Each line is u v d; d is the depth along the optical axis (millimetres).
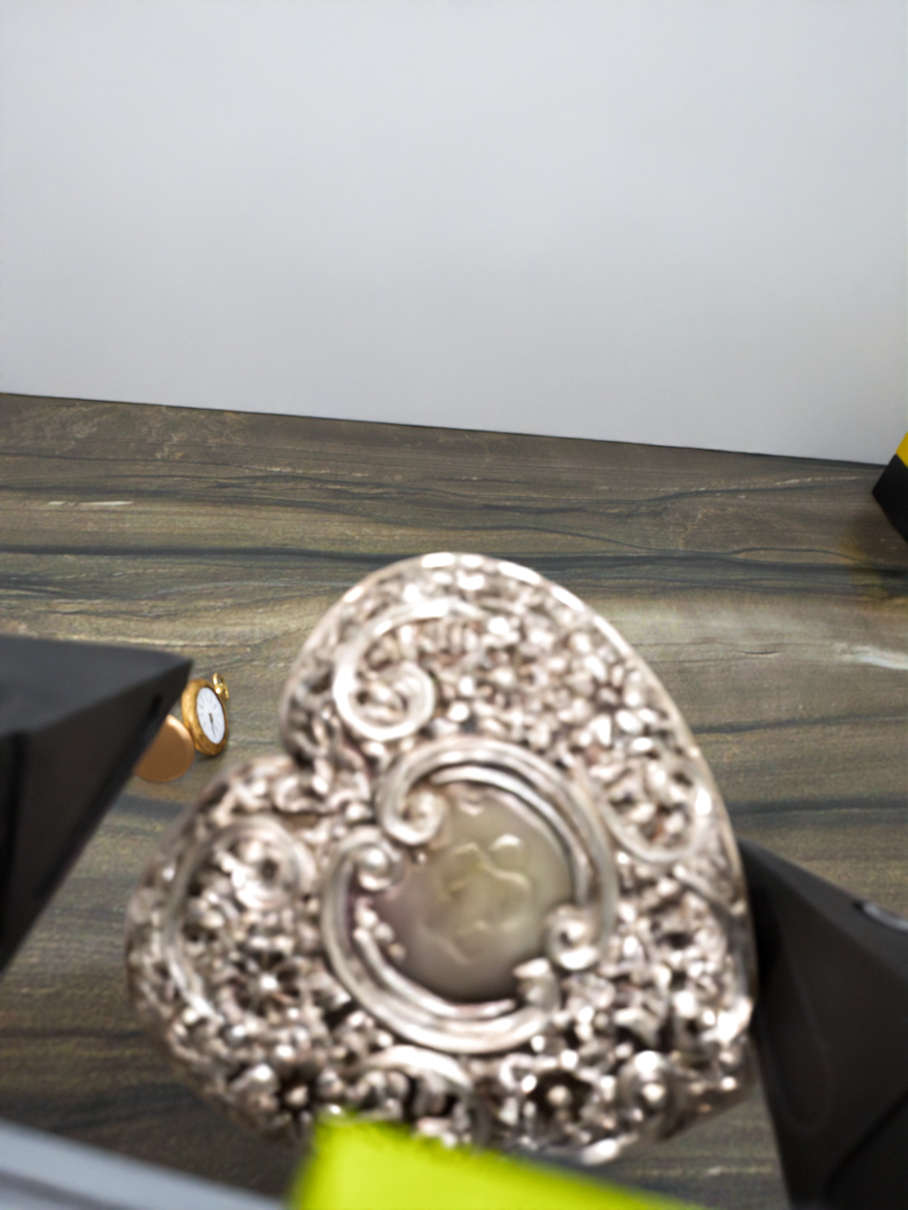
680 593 437
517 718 93
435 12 370
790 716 382
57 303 460
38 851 72
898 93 400
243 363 491
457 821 91
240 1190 226
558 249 450
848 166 424
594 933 89
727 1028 91
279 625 385
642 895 91
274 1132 89
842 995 81
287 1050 87
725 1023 91
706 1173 242
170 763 310
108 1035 250
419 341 486
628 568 447
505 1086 88
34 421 481
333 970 88
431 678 94
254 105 394
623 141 412
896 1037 73
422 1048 88
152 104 391
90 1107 235
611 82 393
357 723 92
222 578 403
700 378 511
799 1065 85
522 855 91
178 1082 243
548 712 93
